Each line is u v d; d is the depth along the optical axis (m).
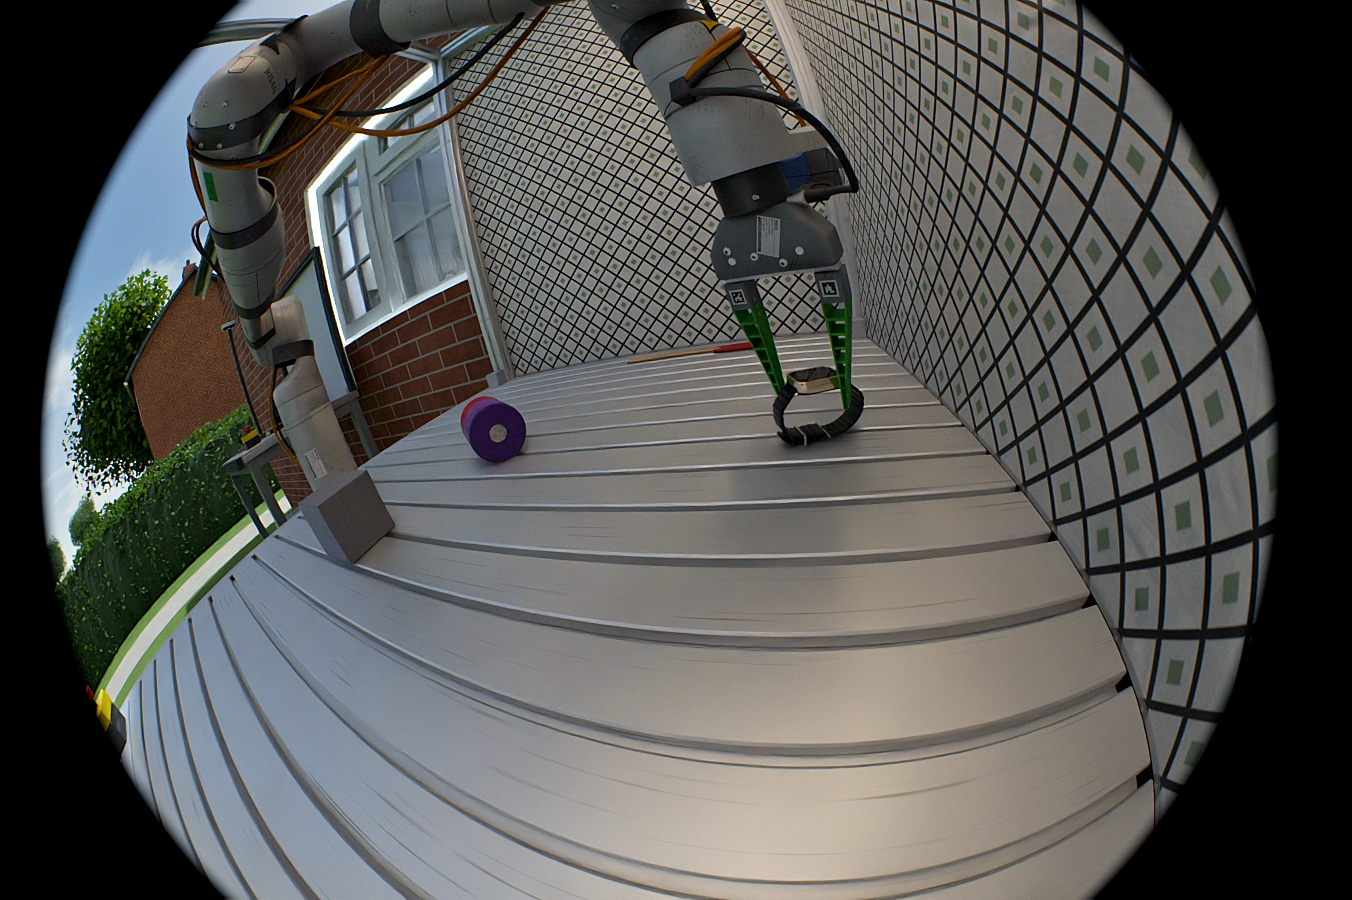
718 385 0.523
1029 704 0.079
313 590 0.248
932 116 0.176
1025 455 0.183
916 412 0.328
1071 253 0.096
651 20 0.128
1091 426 0.110
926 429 0.294
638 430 0.429
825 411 0.382
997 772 0.064
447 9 0.086
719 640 0.172
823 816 0.081
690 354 0.744
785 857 0.071
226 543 2.413
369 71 0.113
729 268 0.252
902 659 0.128
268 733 0.106
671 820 0.093
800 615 0.167
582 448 0.419
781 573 0.196
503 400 0.749
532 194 0.738
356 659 0.174
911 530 0.195
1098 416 0.103
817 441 0.320
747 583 0.195
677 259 0.745
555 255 0.802
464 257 0.814
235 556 2.054
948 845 0.050
